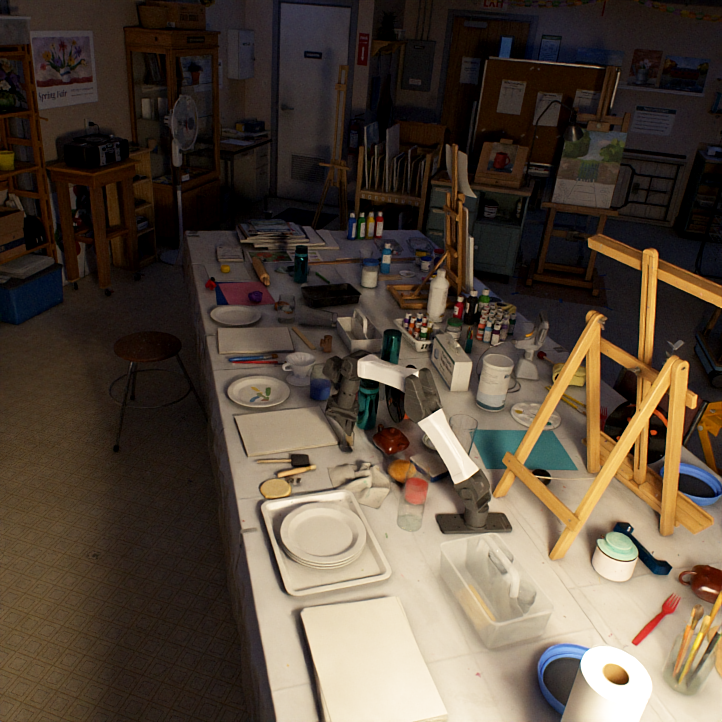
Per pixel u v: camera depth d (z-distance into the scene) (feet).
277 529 5.864
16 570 8.392
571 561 5.812
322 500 6.231
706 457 9.744
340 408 6.656
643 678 3.705
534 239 23.406
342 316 10.211
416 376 5.952
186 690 7.098
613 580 5.615
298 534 5.728
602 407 8.254
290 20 23.301
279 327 9.599
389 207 20.395
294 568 5.472
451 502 6.393
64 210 15.547
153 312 15.634
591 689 3.635
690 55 24.058
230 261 12.051
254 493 6.299
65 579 8.322
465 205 18.366
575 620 5.235
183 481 10.164
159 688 7.095
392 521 6.087
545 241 18.997
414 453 7.071
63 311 15.319
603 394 8.556
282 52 23.832
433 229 18.972
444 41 26.249
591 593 5.498
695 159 25.126
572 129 17.187
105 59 17.050
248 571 5.449
